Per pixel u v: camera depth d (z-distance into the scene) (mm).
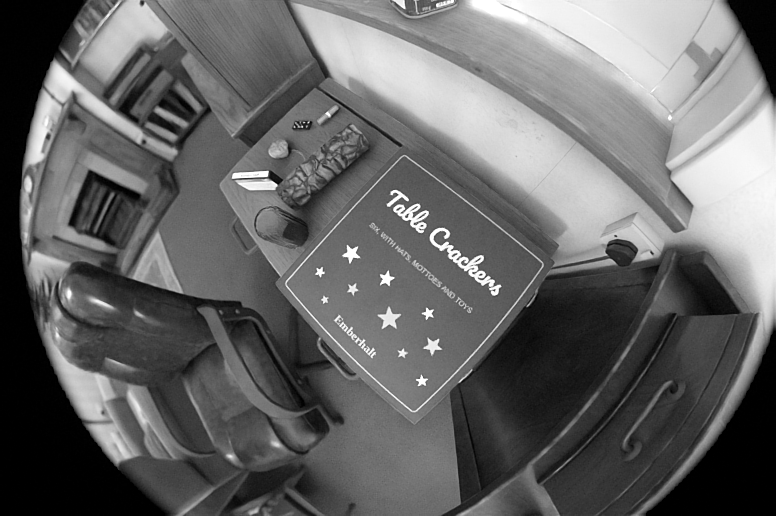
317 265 411
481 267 380
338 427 980
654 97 228
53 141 489
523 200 545
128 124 1126
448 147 621
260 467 498
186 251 1363
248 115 637
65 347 166
